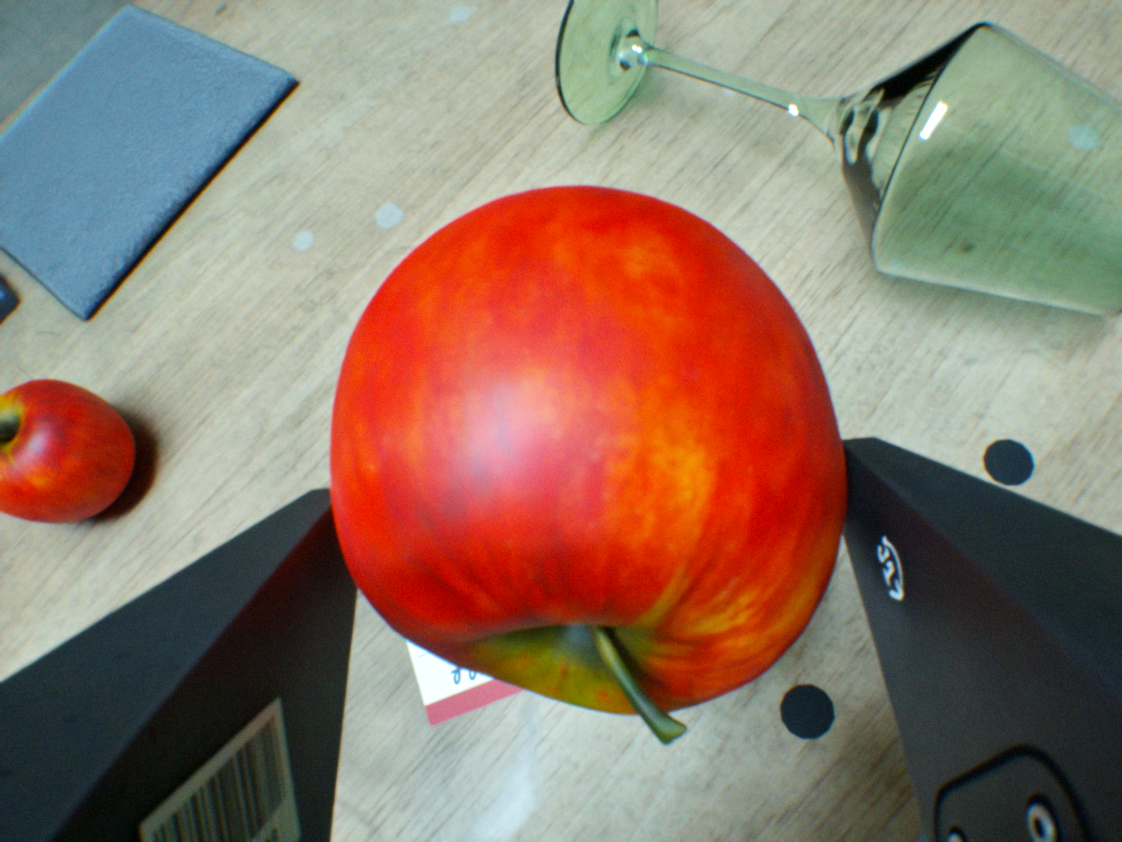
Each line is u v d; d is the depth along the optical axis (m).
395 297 0.079
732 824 0.249
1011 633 0.056
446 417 0.068
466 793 0.269
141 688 0.056
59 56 0.473
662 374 0.068
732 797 0.252
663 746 0.262
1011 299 0.291
